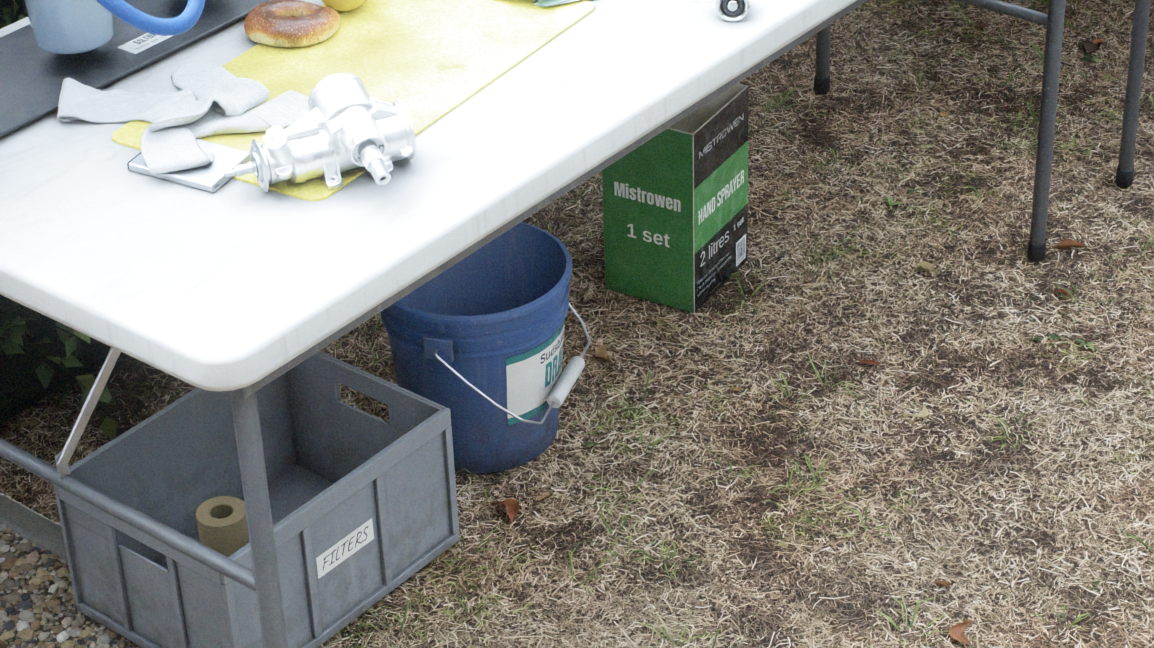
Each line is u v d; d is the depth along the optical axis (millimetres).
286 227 2315
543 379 3167
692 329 3515
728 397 3358
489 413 3149
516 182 2377
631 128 2501
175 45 2653
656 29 2669
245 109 2512
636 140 2579
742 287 3611
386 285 2252
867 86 4170
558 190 2490
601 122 2480
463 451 3190
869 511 3118
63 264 2269
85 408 2529
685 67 2584
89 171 2428
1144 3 3650
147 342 2160
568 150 2431
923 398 3339
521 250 3267
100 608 2947
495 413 3151
